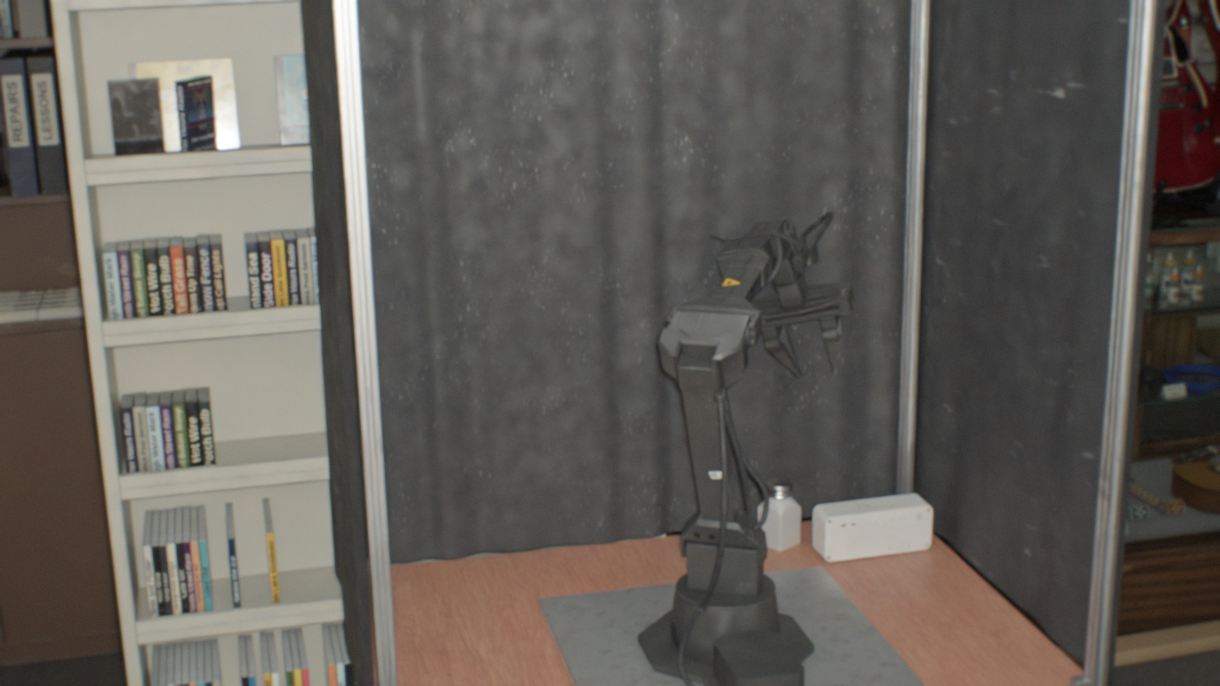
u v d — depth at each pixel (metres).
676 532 3.448
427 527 2.305
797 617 2.079
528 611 2.141
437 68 2.129
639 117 2.204
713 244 2.281
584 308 2.258
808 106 2.262
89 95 2.220
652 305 2.281
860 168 2.303
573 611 2.110
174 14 2.219
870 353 2.385
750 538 1.921
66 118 2.059
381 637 1.667
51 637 3.748
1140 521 3.851
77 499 3.677
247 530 2.443
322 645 2.522
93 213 2.165
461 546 2.313
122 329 2.150
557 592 2.197
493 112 2.159
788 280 2.102
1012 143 2.032
